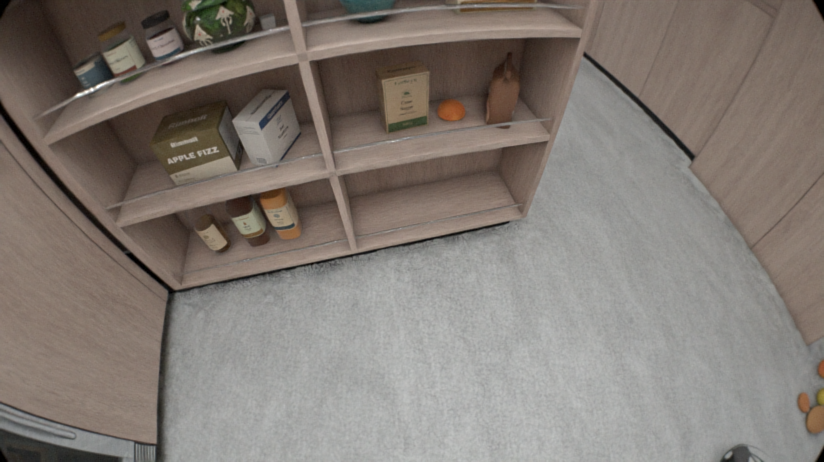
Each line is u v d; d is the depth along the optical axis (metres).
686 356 0.849
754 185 0.997
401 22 0.573
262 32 0.471
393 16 0.595
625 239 1.113
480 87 0.893
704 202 1.215
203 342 0.920
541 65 0.757
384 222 1.059
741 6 0.829
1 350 0.317
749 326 0.876
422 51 0.771
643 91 1.543
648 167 1.337
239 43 0.548
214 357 0.894
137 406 0.650
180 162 0.677
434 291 1.019
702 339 0.874
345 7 0.542
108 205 0.649
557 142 1.424
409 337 0.936
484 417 0.801
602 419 0.773
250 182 0.725
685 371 0.822
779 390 0.724
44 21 0.400
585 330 0.926
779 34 0.693
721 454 0.656
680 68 1.261
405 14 0.600
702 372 0.812
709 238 1.104
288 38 0.553
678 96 1.326
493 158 1.136
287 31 0.576
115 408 0.572
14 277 0.383
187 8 0.444
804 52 0.620
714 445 0.677
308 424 0.795
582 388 0.828
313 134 0.818
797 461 0.561
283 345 0.922
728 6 0.888
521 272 1.049
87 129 0.584
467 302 0.995
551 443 0.750
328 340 0.932
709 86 1.134
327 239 1.025
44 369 0.407
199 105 0.724
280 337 0.936
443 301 0.999
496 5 0.521
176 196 0.710
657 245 1.093
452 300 1.000
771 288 0.945
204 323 0.957
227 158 0.705
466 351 0.908
